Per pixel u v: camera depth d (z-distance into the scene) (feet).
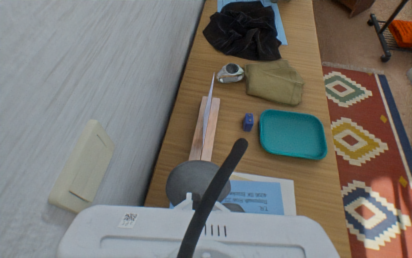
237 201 1.598
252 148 1.865
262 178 1.717
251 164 1.789
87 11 0.756
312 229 0.659
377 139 4.657
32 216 0.657
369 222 3.784
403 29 5.975
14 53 0.524
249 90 2.142
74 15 0.699
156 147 1.906
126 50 1.082
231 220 0.670
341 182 4.143
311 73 2.351
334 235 1.529
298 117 2.008
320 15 7.016
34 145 0.624
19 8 0.519
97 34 0.832
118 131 1.133
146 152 1.650
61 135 0.725
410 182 4.180
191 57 2.428
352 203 3.944
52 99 0.663
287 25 2.784
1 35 0.489
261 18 2.711
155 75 1.578
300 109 2.095
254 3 2.931
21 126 0.573
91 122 0.857
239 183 1.668
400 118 4.961
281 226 0.662
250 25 2.613
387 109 5.086
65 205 0.753
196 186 0.946
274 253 0.574
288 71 2.266
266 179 1.714
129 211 0.674
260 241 0.599
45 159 0.672
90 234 0.572
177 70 2.238
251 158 1.816
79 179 0.804
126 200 1.397
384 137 4.687
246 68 2.316
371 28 6.730
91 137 0.840
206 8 2.930
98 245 0.546
